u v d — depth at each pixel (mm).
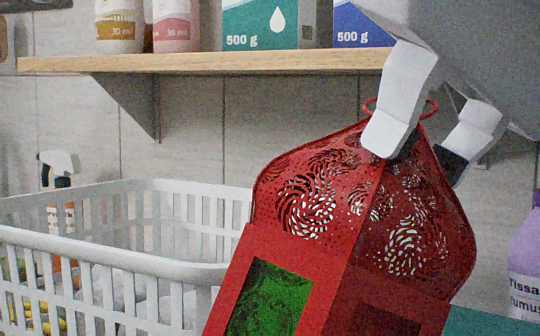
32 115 1449
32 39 1423
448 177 349
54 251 631
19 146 1486
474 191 908
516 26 294
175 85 1202
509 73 312
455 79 344
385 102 295
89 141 1350
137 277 732
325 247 292
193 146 1192
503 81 312
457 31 261
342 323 284
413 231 965
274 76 1079
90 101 1337
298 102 1057
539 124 372
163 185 1010
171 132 1219
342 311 283
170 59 933
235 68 869
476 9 263
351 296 285
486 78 299
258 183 319
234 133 1136
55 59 1075
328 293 284
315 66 800
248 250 313
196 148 1188
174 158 1221
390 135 295
